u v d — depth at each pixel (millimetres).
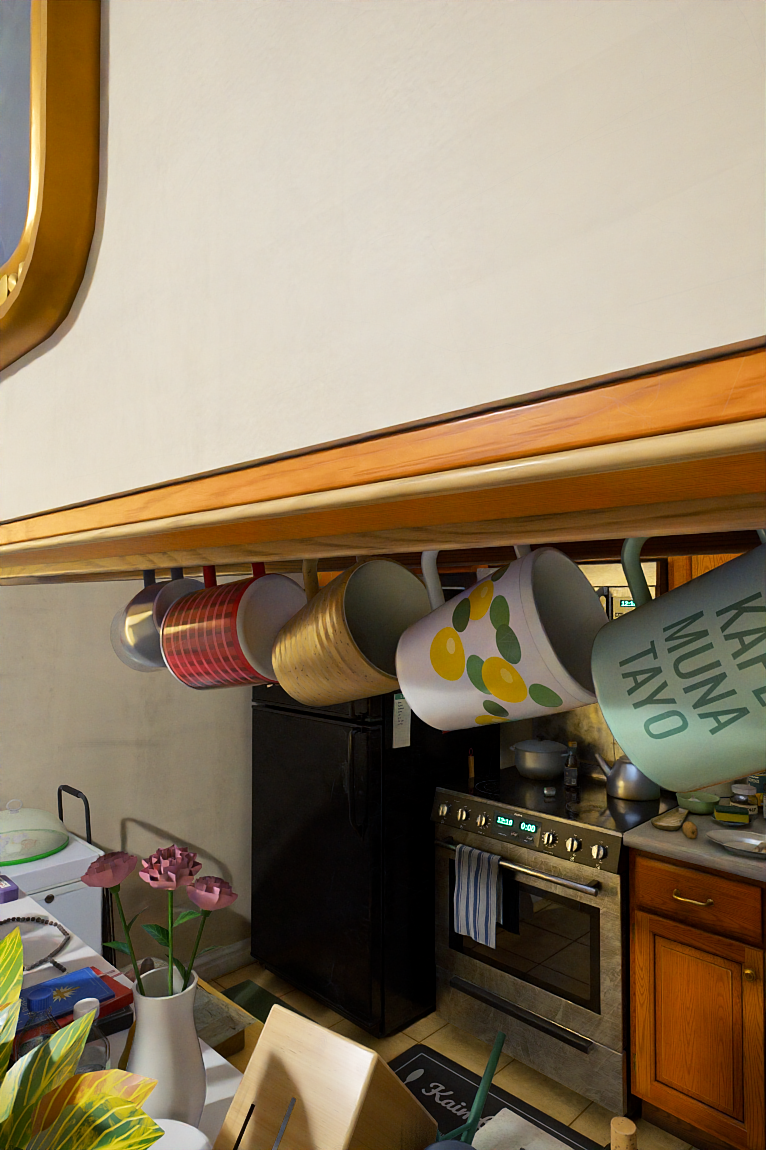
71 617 2679
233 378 289
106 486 373
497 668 390
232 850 3159
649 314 166
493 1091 2340
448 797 2666
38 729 2589
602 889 2216
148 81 347
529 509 305
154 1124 287
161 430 332
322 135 252
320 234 252
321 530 397
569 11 182
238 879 3178
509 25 195
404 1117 495
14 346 449
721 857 1978
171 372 326
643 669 326
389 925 2629
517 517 336
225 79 298
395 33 227
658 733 322
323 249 250
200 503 314
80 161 379
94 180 385
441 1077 2409
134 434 351
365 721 2599
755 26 150
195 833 3031
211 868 3083
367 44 236
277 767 2967
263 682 592
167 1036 637
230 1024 1180
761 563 301
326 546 434
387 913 2623
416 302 218
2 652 2508
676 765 326
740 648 293
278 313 268
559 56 184
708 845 2071
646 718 324
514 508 302
